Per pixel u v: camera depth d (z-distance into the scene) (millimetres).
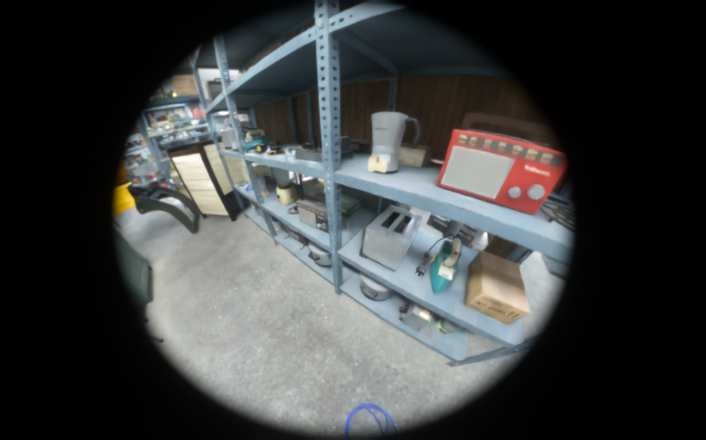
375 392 535
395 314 767
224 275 1081
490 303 382
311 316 863
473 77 397
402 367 620
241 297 939
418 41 288
